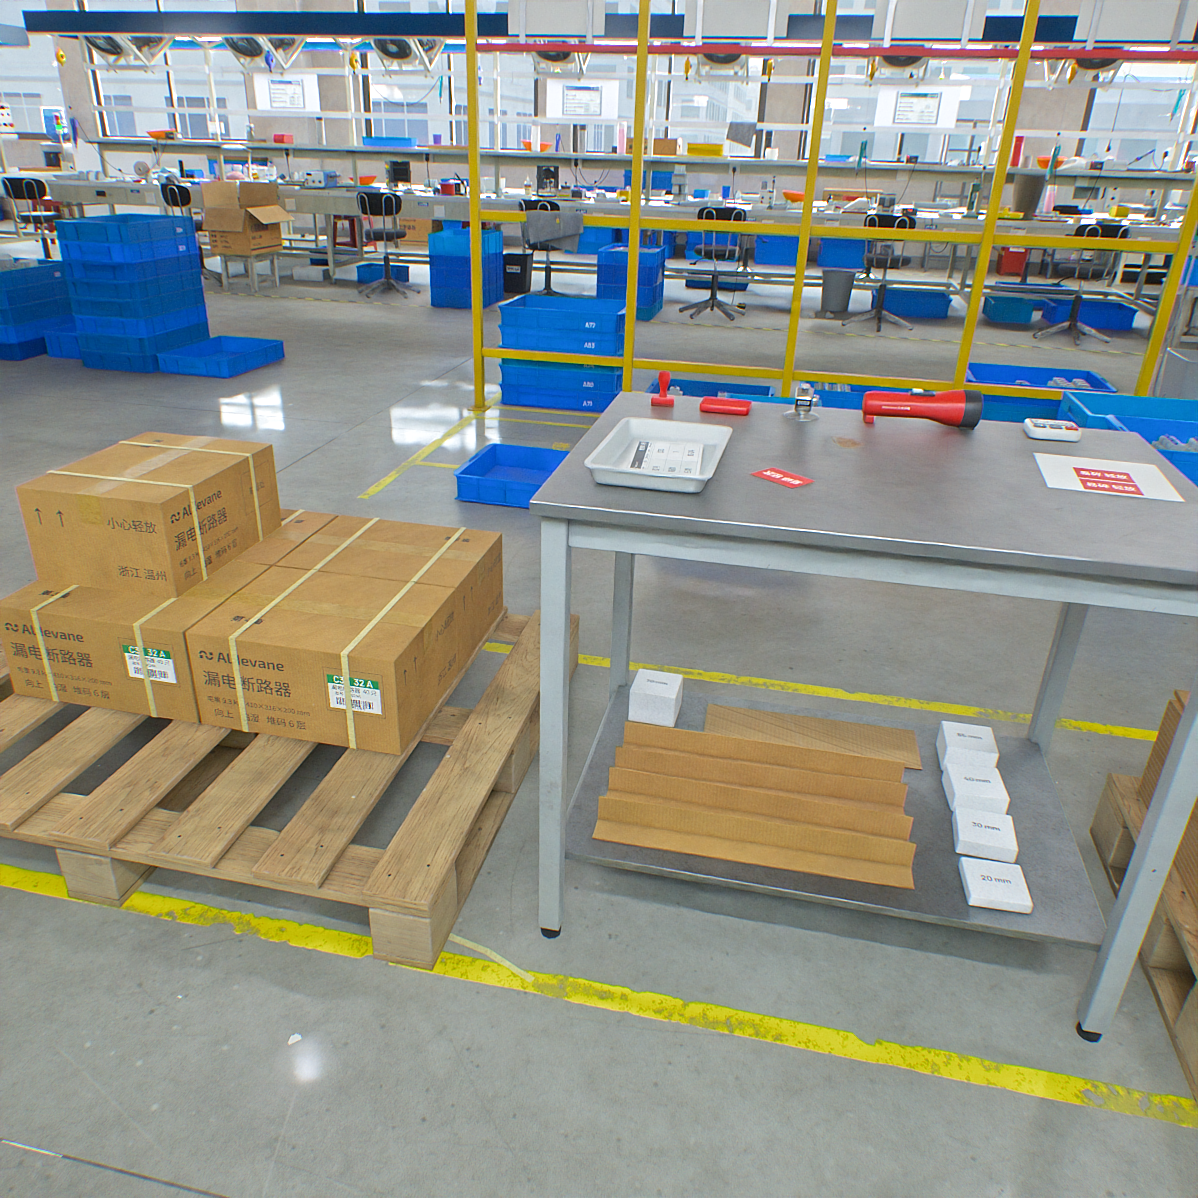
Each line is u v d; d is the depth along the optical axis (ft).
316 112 27.037
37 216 26.128
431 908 4.697
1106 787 5.795
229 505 6.553
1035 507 4.033
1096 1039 4.559
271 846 4.976
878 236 12.719
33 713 6.041
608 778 5.486
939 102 23.670
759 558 3.925
